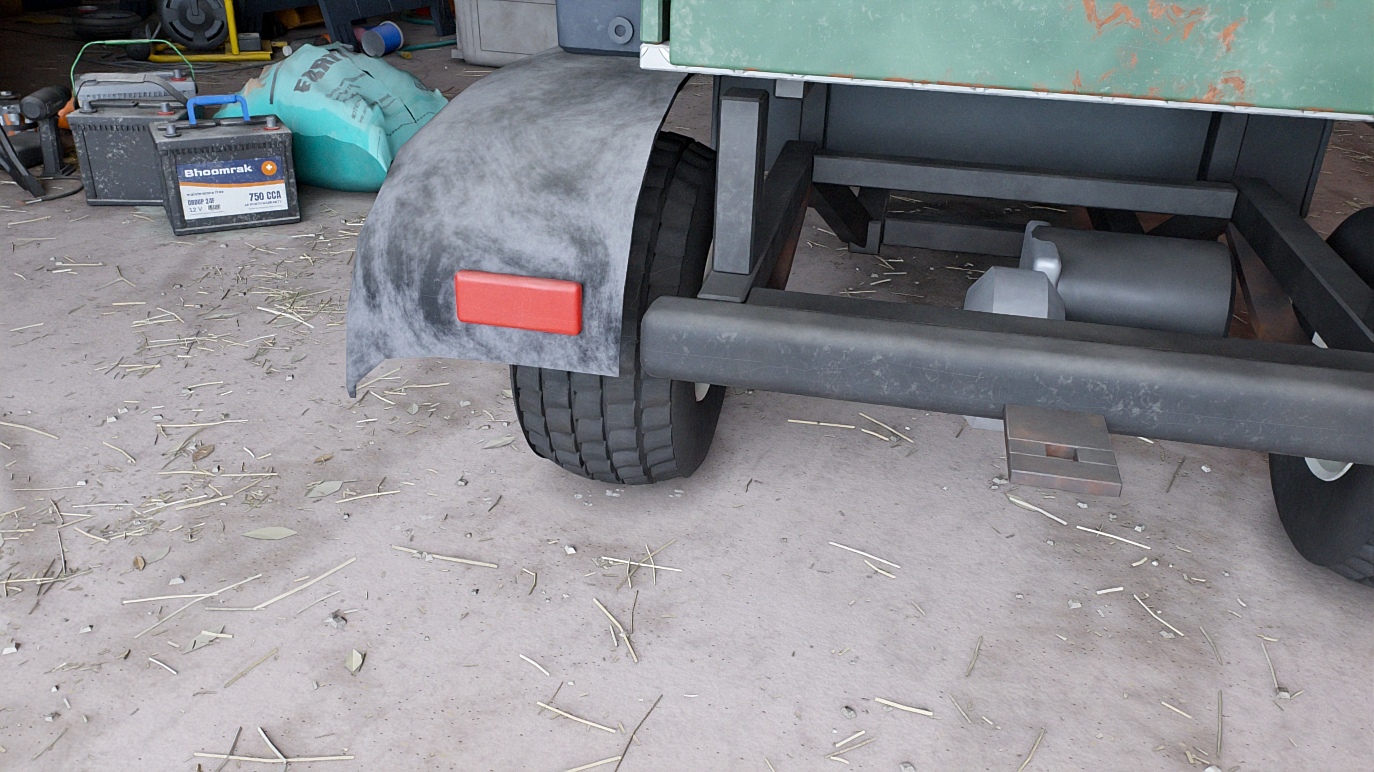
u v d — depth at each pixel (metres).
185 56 3.978
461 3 4.021
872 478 1.519
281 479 1.462
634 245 1.220
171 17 3.979
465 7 4.024
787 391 0.975
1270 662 1.195
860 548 1.365
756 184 1.038
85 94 2.638
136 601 1.220
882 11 0.845
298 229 2.377
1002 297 1.281
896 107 1.871
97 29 4.269
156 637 1.170
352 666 1.138
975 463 1.567
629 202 1.019
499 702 1.099
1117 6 0.811
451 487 1.459
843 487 1.494
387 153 2.521
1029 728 1.094
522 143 1.067
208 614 1.207
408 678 1.126
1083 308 1.372
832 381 0.957
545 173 1.045
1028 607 1.270
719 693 1.122
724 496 1.463
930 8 0.837
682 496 1.459
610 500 1.444
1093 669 1.177
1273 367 0.913
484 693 1.110
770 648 1.188
